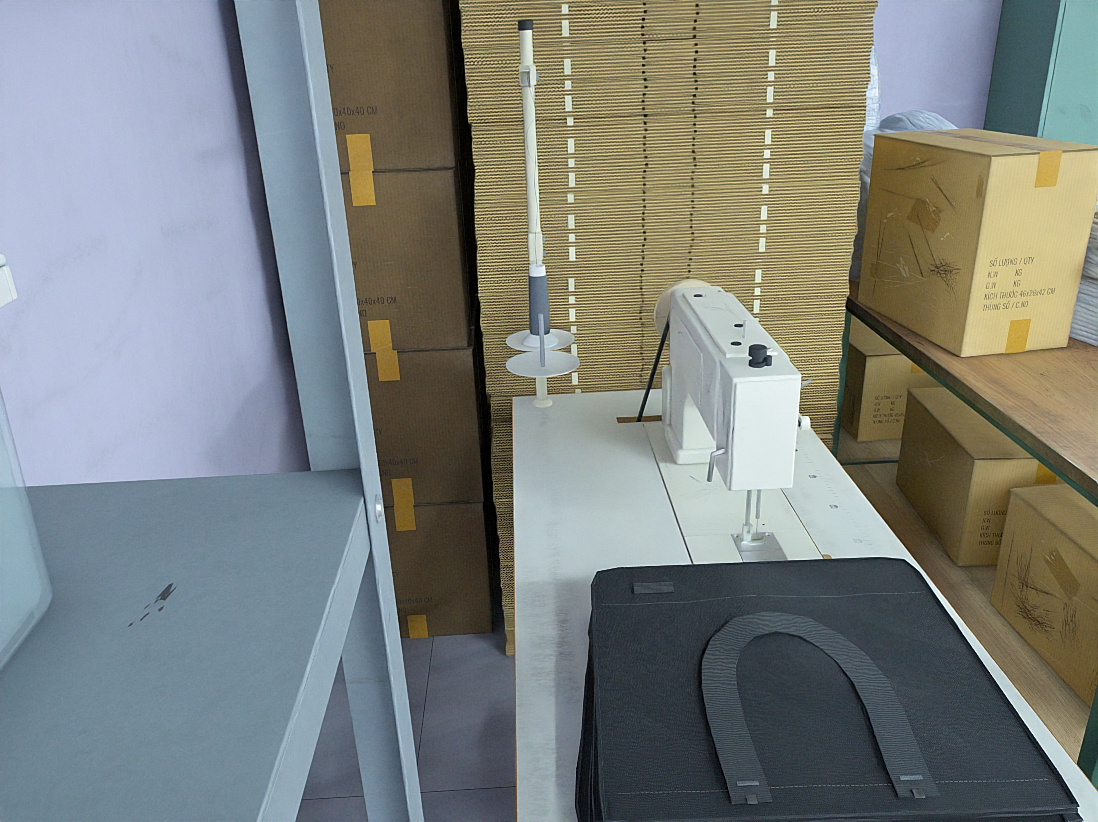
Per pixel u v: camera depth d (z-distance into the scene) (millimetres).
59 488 442
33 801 255
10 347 974
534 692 972
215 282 1638
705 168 1765
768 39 1721
